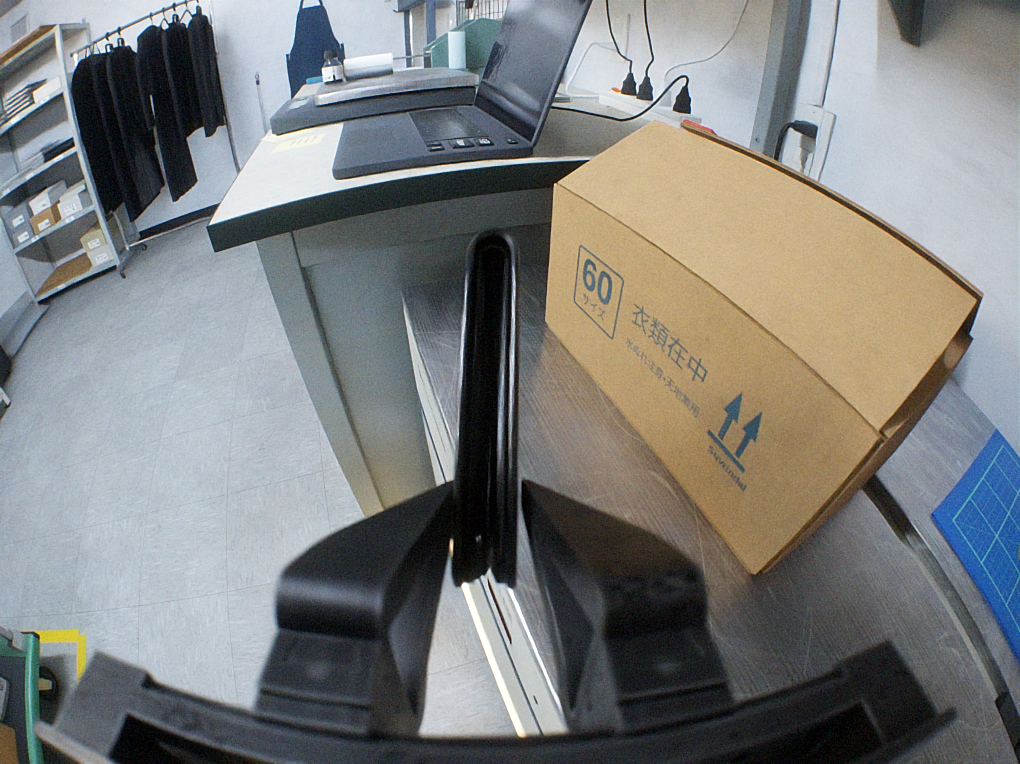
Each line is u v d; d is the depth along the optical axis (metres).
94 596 0.823
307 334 0.511
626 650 0.064
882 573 0.224
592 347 0.342
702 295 0.218
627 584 0.068
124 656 0.730
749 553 0.234
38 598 0.752
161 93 1.645
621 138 0.559
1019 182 0.219
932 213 0.356
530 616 0.224
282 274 0.447
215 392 1.421
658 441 0.296
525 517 0.136
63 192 1.811
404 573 0.079
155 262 2.254
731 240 0.216
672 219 0.242
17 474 1.055
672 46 0.674
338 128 0.638
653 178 0.266
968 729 0.123
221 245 0.377
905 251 0.163
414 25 2.324
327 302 0.539
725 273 0.208
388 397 0.685
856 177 0.450
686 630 0.066
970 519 0.238
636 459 0.300
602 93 0.778
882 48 0.314
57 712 0.533
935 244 0.367
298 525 1.079
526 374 0.359
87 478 1.103
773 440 0.199
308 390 0.567
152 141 1.947
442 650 0.876
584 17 0.352
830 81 0.418
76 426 1.266
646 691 0.056
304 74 2.279
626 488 0.284
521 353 0.377
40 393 1.393
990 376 0.327
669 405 0.274
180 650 0.786
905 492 0.269
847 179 0.465
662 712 0.053
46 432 1.228
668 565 0.072
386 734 0.052
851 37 0.347
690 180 0.251
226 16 1.765
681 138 0.275
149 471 1.157
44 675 0.552
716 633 0.212
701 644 0.063
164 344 1.629
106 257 2.130
